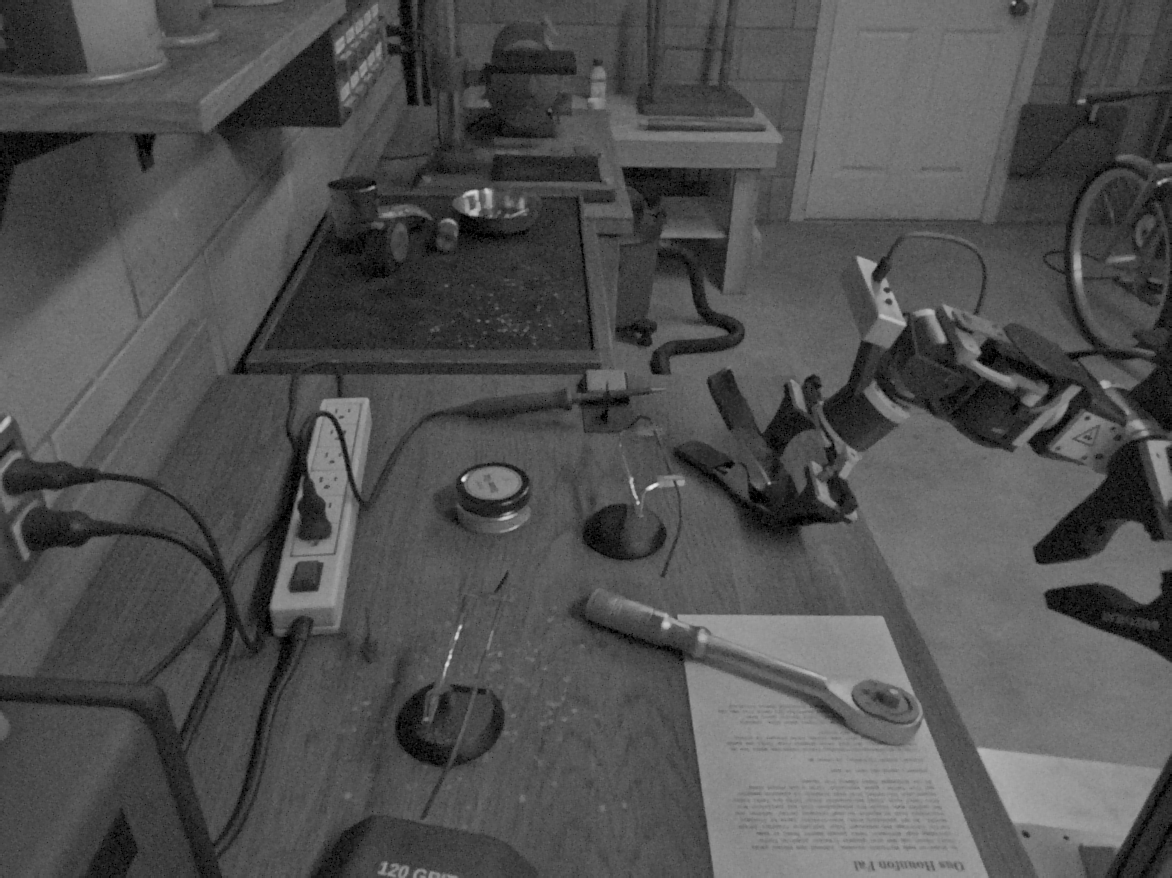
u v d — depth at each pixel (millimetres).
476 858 531
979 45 3886
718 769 631
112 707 451
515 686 690
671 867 570
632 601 732
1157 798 903
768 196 4190
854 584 795
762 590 786
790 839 587
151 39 578
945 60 3913
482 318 1274
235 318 1205
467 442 969
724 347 3115
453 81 1874
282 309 1266
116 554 805
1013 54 3909
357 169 1898
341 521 799
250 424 988
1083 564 2232
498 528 836
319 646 719
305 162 1564
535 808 603
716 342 3100
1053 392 788
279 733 648
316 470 863
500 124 2326
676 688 692
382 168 2103
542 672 702
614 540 815
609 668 707
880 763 638
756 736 655
